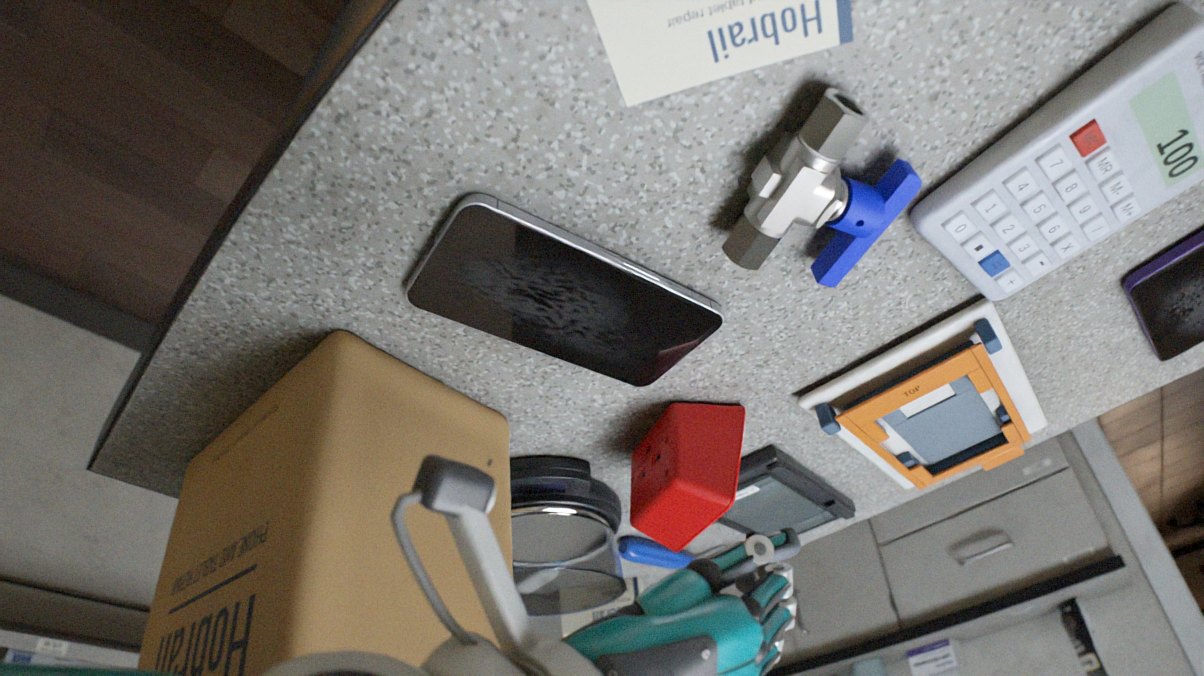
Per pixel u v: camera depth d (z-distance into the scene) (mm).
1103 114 224
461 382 362
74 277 1376
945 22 209
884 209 256
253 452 323
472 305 300
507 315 308
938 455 482
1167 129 230
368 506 280
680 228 285
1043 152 241
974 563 1404
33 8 883
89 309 1417
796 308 337
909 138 252
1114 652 1346
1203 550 4879
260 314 300
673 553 590
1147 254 323
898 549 1553
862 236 266
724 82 227
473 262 277
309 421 285
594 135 242
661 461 382
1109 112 224
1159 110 222
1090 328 380
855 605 1570
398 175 246
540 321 313
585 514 462
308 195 247
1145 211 271
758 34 211
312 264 278
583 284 296
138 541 1284
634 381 360
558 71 218
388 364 329
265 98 1098
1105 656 1356
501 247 273
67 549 1160
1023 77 228
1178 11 198
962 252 293
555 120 234
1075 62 223
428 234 273
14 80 972
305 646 223
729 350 362
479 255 275
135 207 1245
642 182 262
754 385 393
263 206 248
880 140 252
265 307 296
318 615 234
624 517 536
